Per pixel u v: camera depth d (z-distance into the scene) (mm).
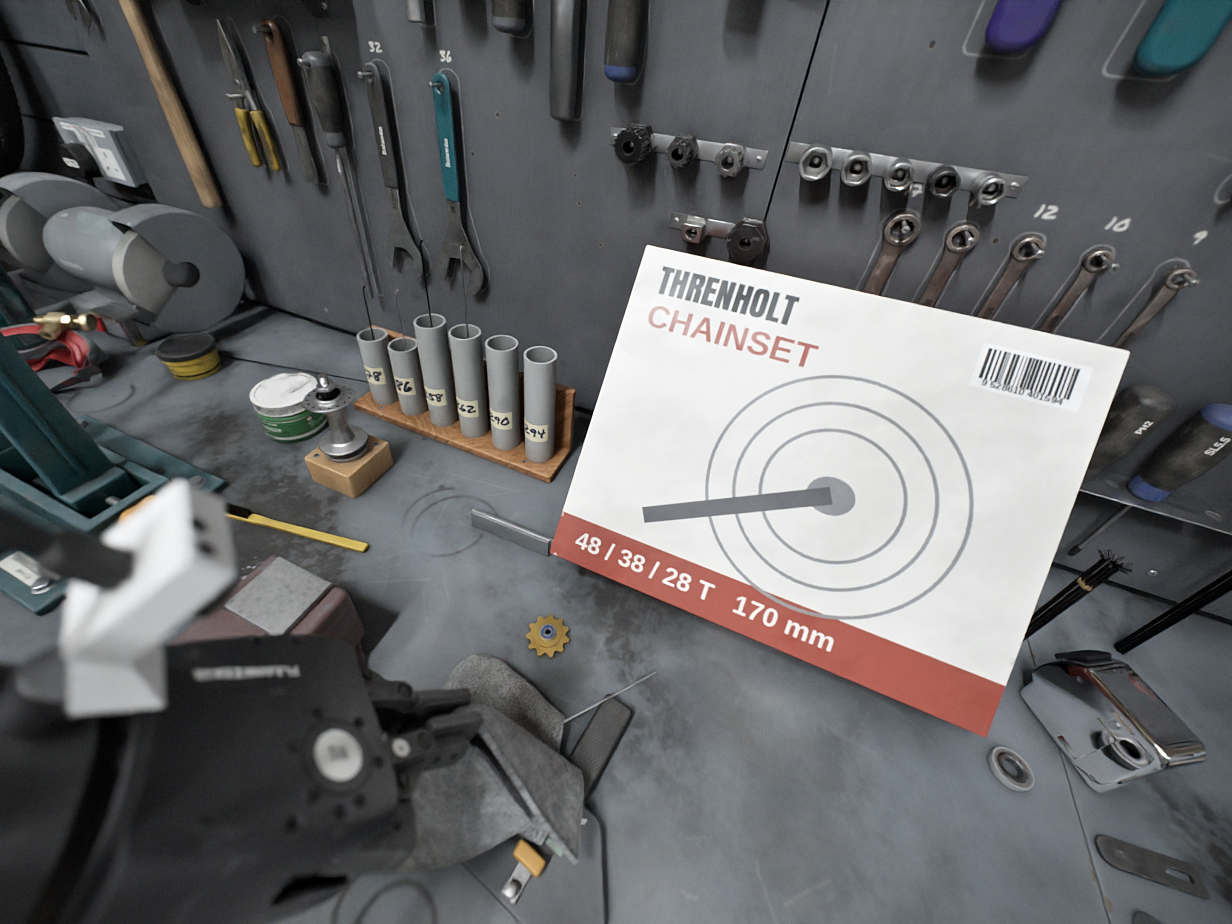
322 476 594
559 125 517
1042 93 365
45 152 951
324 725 207
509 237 619
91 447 510
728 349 460
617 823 372
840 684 465
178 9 625
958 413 407
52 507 494
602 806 380
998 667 394
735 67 430
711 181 489
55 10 735
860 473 426
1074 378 387
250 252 842
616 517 483
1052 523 387
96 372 714
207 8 607
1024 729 445
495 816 304
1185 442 424
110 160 820
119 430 644
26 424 457
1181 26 306
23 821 127
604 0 440
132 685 140
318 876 206
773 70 420
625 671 460
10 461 547
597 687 447
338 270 779
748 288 456
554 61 460
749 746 419
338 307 830
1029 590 390
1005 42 340
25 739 132
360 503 590
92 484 513
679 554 465
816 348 439
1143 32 330
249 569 513
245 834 160
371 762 209
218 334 854
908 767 415
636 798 385
